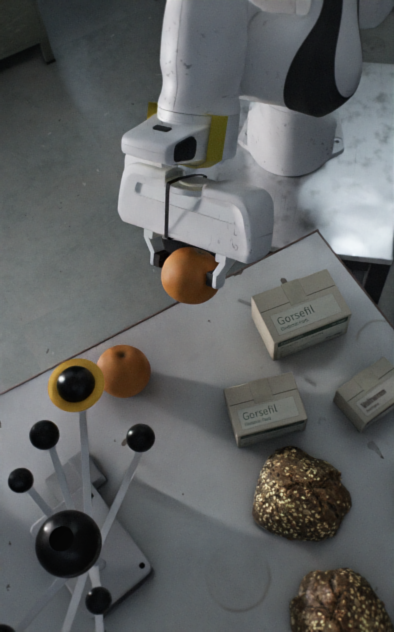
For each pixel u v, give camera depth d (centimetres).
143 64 227.6
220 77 69.8
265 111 114.0
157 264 84.2
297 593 81.7
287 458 86.3
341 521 84.0
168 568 83.9
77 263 194.5
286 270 101.5
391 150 123.5
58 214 202.6
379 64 133.0
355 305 98.2
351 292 99.2
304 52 70.1
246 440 87.8
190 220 77.8
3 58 233.4
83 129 216.7
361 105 128.7
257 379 94.2
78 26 237.9
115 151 211.8
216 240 76.2
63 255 196.0
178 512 86.9
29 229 200.9
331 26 69.5
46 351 182.7
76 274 192.9
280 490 83.4
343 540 84.0
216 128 71.2
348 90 73.0
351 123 126.9
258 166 123.9
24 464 91.0
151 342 97.8
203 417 92.3
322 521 82.1
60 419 93.5
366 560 82.8
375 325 96.6
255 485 87.7
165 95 72.3
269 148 119.6
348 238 115.9
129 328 99.0
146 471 89.5
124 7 240.6
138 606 82.2
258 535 85.0
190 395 93.8
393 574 81.9
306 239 103.7
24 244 198.6
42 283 192.3
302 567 83.0
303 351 95.6
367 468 87.7
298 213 118.8
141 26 235.8
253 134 121.1
